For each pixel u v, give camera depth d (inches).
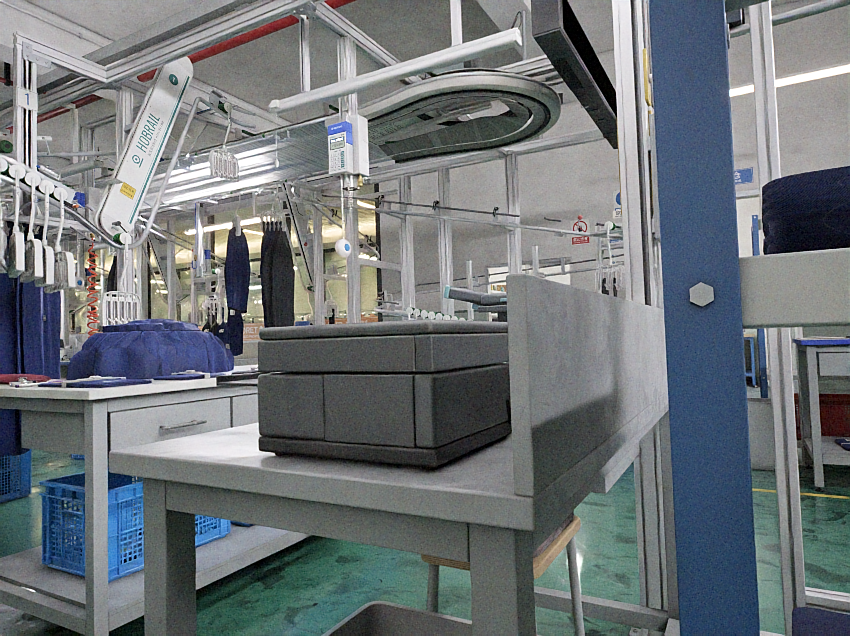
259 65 236.43
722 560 10.89
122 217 108.52
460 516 17.02
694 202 11.27
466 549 17.98
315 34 214.07
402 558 89.50
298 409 22.21
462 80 107.68
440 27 211.98
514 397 16.29
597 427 22.98
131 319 107.78
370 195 220.11
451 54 85.27
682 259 11.35
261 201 218.22
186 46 104.07
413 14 202.97
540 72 116.62
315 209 201.69
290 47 222.88
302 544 97.16
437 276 269.36
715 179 11.10
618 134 66.34
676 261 11.40
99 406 60.78
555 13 86.49
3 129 147.68
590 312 22.89
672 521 56.61
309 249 207.21
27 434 70.13
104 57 111.92
